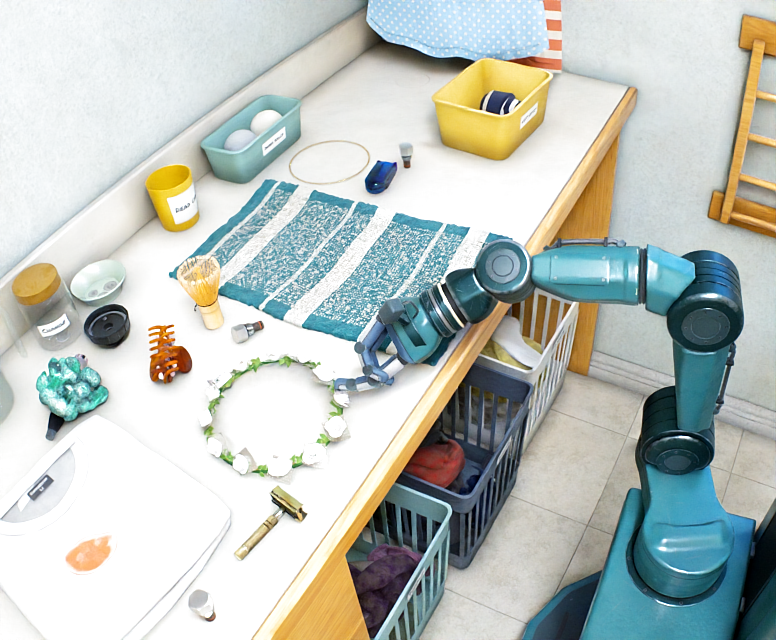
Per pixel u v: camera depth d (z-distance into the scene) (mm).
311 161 1357
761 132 1404
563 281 807
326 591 841
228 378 959
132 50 1120
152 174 1211
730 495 1797
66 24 985
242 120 1378
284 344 1025
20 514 810
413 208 1226
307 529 816
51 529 794
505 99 1366
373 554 1641
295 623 768
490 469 1545
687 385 854
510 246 828
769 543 857
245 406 951
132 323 1081
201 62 1272
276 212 1244
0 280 1025
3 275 1036
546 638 1347
